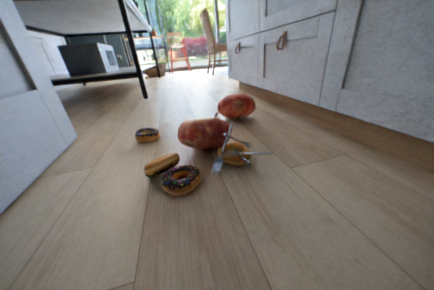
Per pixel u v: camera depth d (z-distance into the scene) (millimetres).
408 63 385
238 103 756
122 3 1223
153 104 1303
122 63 3879
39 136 565
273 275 255
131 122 954
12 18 558
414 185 389
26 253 315
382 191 381
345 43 504
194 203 391
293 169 474
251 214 353
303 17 637
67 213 394
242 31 1155
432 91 357
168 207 387
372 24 438
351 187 398
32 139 534
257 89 1227
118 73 1391
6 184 425
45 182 509
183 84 2155
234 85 1793
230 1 1282
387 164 462
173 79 2764
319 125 723
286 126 741
